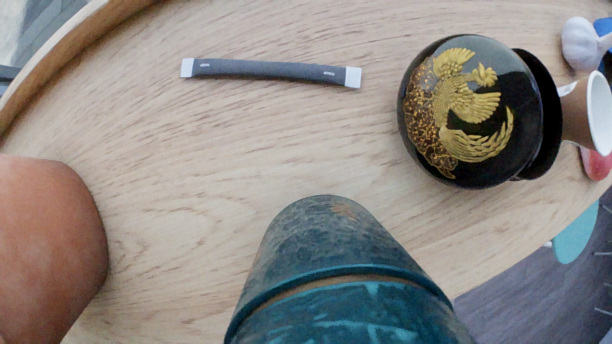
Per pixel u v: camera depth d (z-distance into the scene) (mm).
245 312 62
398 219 156
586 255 1330
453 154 106
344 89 145
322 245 76
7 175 70
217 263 157
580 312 1458
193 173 149
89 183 147
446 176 114
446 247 160
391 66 143
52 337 71
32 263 70
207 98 143
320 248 75
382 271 62
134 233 153
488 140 93
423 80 111
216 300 161
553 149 110
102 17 113
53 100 136
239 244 156
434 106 108
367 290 53
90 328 167
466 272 164
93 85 138
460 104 98
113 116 142
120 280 158
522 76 78
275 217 151
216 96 143
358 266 61
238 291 160
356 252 69
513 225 160
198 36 137
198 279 159
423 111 113
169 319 163
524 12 136
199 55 139
